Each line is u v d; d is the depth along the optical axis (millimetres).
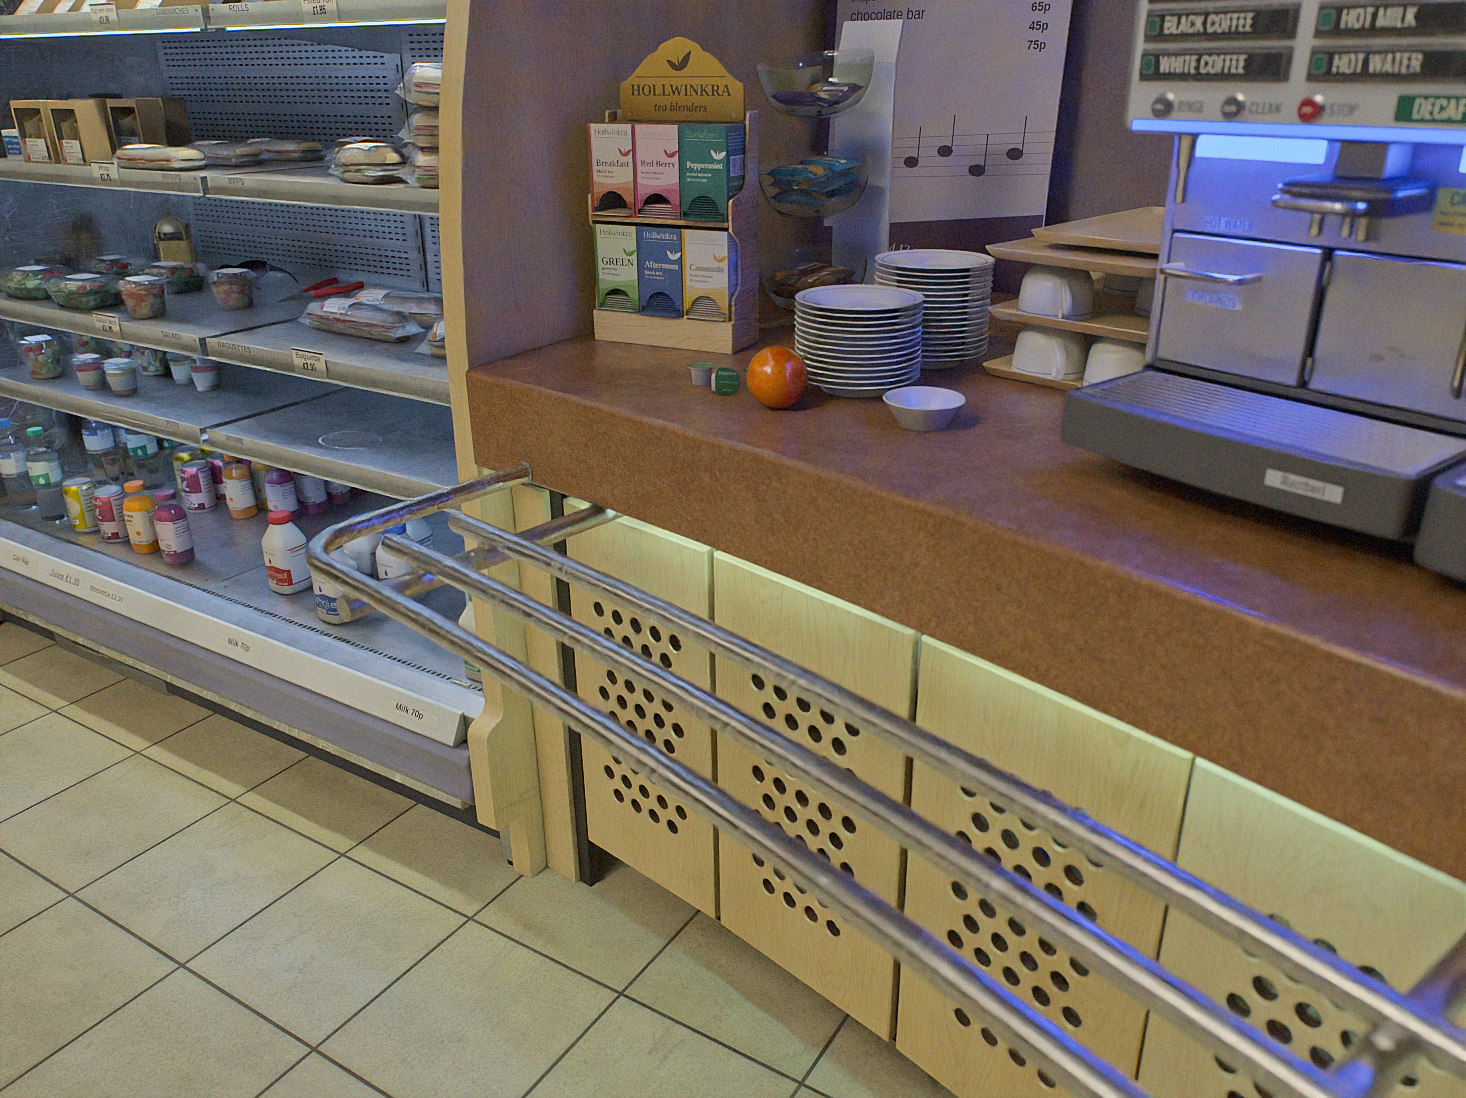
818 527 1140
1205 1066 1036
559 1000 1615
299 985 1645
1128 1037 1102
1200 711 868
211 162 2303
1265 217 1005
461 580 1153
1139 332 1277
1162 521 983
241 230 2845
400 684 1852
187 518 2344
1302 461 882
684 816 1598
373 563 2167
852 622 1235
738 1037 1551
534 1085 1481
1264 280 1019
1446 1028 601
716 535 1259
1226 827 952
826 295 1390
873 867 1328
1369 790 778
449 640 1031
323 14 1853
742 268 1550
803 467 1133
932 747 857
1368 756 773
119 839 1960
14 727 2297
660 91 1554
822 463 1133
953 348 1440
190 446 2726
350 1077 1494
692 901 1631
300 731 2020
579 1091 1471
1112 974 652
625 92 1577
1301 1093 571
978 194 1949
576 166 1601
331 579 1166
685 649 1467
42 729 2290
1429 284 911
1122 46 1796
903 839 769
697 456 1243
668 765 834
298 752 2206
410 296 2230
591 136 1542
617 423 1323
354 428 2168
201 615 2091
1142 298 1400
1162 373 1118
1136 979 642
